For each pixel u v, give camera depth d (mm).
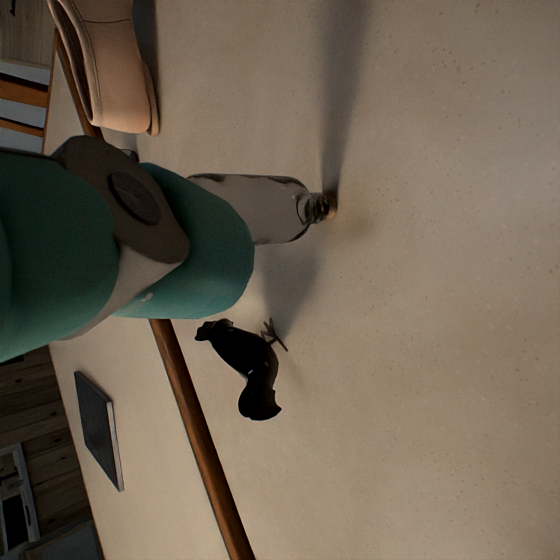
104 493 867
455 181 201
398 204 227
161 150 445
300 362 314
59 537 4485
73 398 972
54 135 744
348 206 254
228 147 346
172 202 59
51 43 2213
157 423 546
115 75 392
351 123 244
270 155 305
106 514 885
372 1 221
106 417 711
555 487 186
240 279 74
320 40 253
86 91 416
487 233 193
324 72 254
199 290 65
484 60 183
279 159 298
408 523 256
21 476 3220
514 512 203
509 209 184
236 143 336
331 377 290
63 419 3455
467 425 215
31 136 2783
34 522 3011
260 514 396
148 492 622
